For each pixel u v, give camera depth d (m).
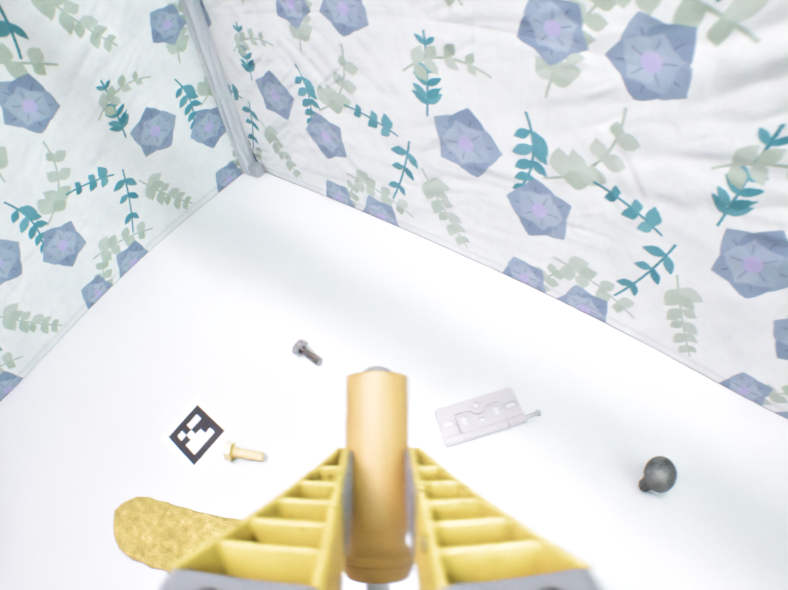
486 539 0.084
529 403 0.388
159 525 0.343
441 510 0.095
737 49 0.187
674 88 0.224
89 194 0.474
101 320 0.523
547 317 0.441
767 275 0.259
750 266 0.266
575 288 0.424
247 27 0.437
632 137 0.273
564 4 0.232
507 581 0.061
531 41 0.270
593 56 0.248
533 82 0.295
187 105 0.535
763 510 0.285
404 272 0.502
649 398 0.369
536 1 0.243
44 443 0.414
